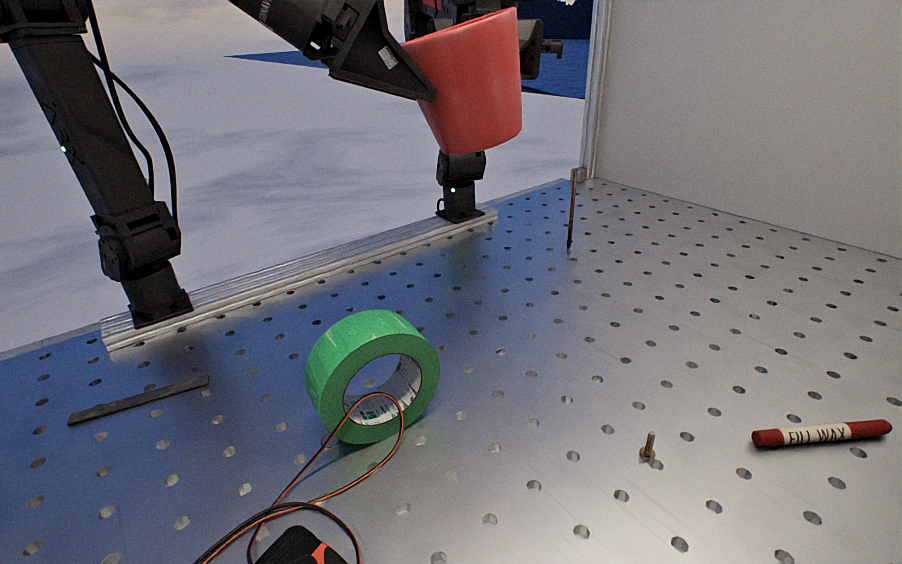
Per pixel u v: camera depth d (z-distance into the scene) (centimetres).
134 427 47.7
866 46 67.0
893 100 66.6
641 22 91.8
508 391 50.1
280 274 71.4
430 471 41.6
